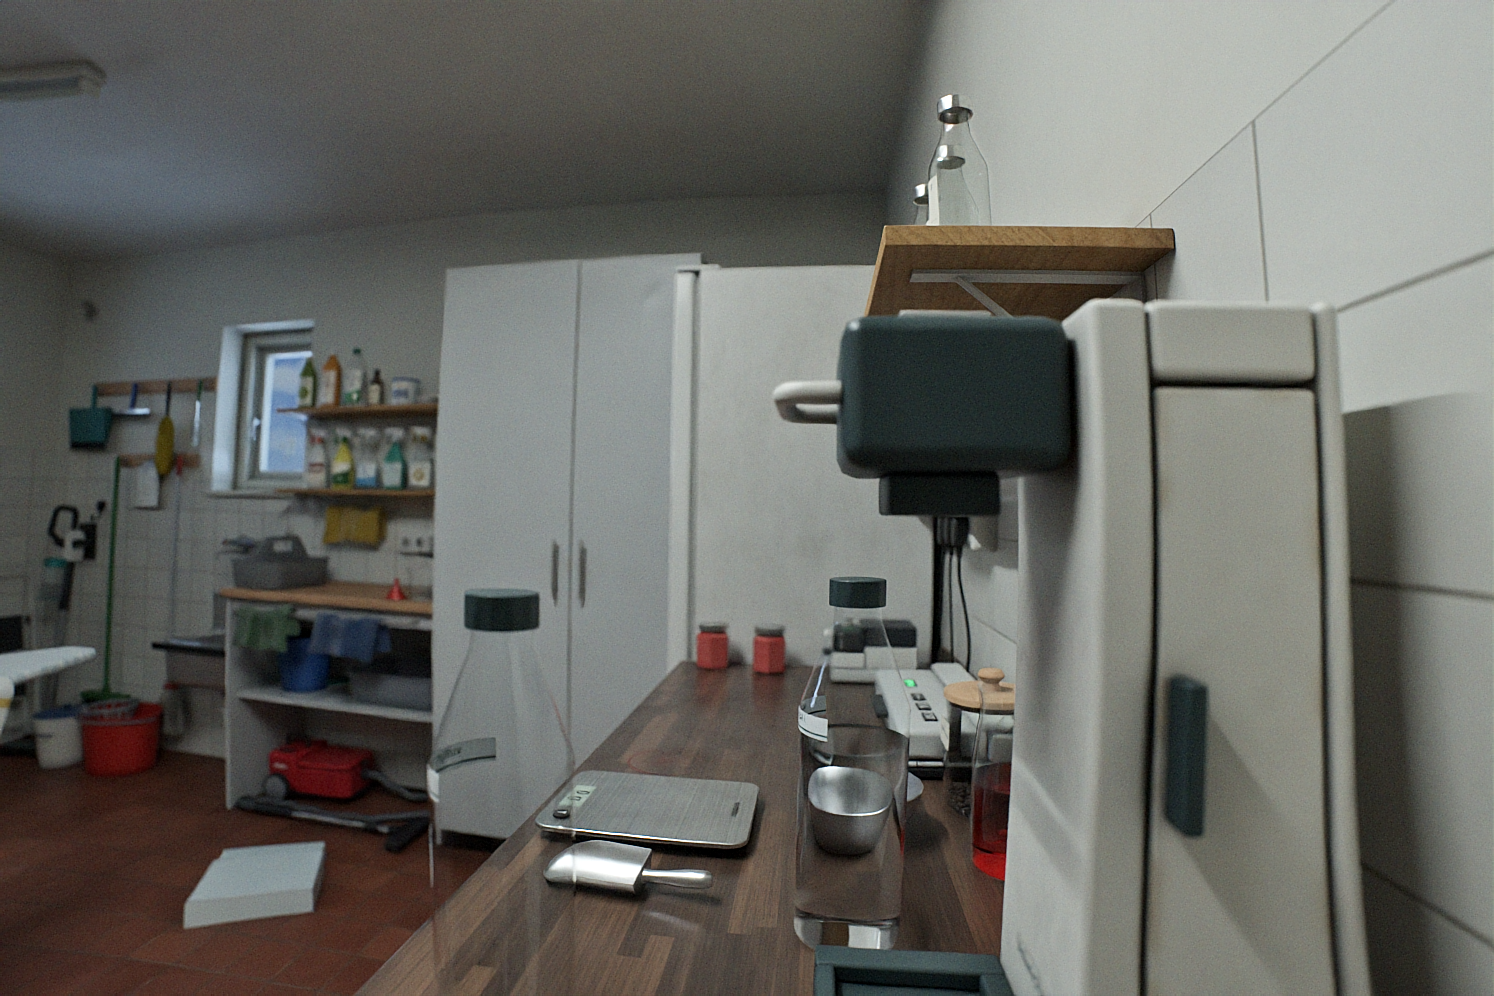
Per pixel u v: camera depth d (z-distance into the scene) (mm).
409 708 2584
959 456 345
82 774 2832
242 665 2697
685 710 1198
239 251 3282
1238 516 306
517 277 2433
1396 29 319
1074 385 345
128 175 2537
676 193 2870
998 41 1018
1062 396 338
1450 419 289
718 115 2261
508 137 2395
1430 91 302
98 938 1771
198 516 3227
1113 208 643
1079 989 306
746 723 1124
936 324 350
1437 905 298
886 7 1695
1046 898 355
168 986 1598
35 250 3294
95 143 2302
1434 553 296
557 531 2355
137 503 3254
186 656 2804
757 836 707
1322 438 304
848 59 1928
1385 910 322
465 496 2414
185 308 3317
